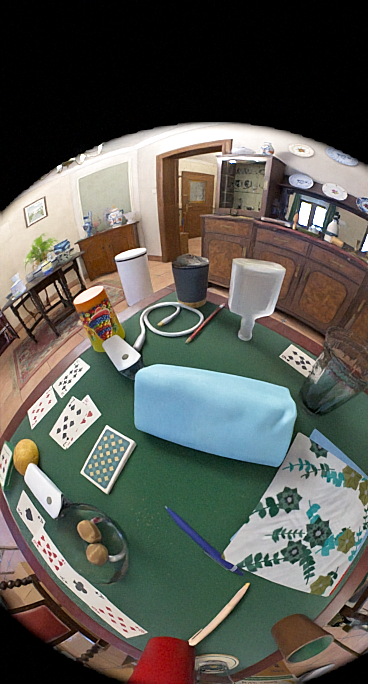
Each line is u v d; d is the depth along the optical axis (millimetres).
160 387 206
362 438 262
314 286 1082
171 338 346
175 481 228
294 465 237
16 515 156
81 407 268
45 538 155
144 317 370
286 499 216
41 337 1433
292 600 140
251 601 146
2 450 192
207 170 1434
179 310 382
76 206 814
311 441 254
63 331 1441
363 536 176
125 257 1056
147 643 78
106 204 1084
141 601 137
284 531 195
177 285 344
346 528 188
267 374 312
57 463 221
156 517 204
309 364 331
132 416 267
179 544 189
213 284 1834
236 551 182
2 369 1250
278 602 141
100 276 2177
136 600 136
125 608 124
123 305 1619
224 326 368
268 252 1068
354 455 247
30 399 272
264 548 184
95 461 225
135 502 211
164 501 215
